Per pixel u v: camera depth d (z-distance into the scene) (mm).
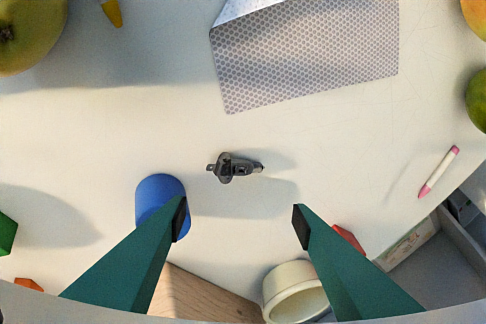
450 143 335
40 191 221
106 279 79
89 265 280
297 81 235
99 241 267
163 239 112
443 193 390
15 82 169
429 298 1205
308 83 239
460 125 323
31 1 106
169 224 124
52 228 243
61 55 173
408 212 383
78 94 192
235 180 272
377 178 325
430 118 301
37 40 121
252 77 224
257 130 251
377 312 75
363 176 316
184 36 194
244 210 294
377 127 285
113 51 185
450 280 1187
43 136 198
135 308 73
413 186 355
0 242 196
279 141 263
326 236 125
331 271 102
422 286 1261
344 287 89
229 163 241
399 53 246
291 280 327
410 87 270
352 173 309
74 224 249
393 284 89
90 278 77
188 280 308
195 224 287
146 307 85
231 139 249
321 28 215
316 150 279
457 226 1054
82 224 251
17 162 200
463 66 275
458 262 1209
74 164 219
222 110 233
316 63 231
